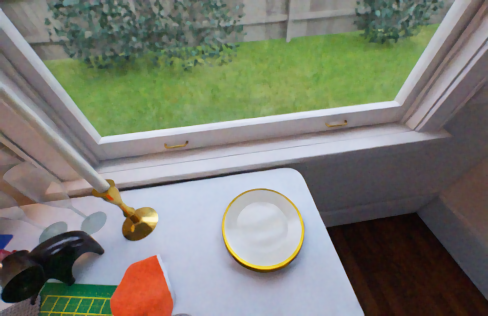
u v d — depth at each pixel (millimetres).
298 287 398
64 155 296
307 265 424
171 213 519
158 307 369
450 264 1051
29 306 389
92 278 423
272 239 435
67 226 506
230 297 391
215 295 394
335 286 397
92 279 422
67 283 404
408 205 1156
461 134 723
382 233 1174
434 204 1135
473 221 969
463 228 1005
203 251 452
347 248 1125
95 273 429
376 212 1161
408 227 1192
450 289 978
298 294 390
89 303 391
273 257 404
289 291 394
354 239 1157
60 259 376
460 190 1006
